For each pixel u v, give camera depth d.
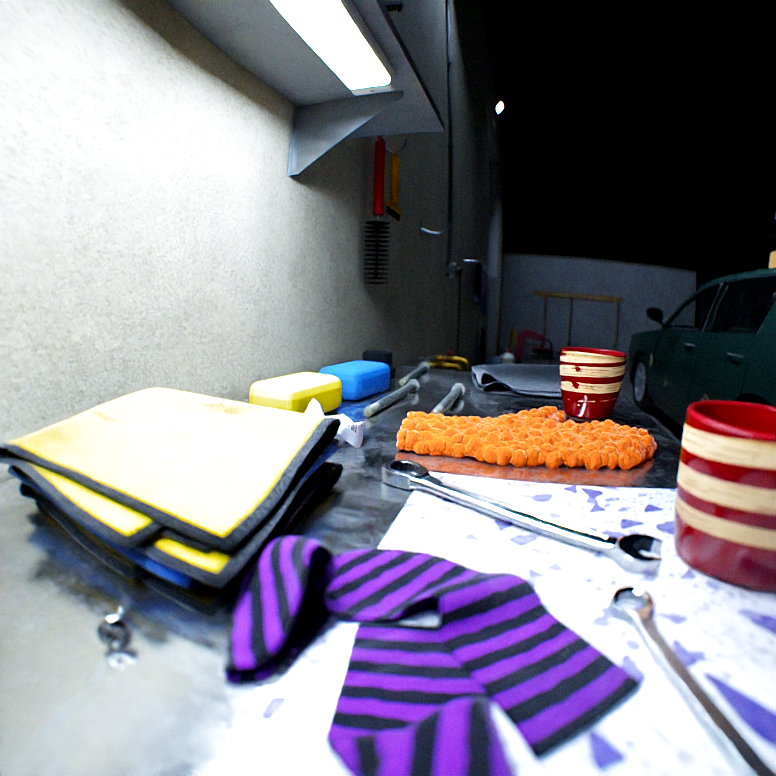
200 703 0.105
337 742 0.089
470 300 3.205
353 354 0.988
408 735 0.086
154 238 0.395
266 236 0.605
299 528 0.244
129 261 0.366
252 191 0.553
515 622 0.154
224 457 0.235
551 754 0.092
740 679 0.114
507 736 0.098
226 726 0.098
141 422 0.268
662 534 0.216
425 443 0.381
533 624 0.152
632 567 0.182
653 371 3.679
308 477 0.279
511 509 0.256
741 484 0.144
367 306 1.052
